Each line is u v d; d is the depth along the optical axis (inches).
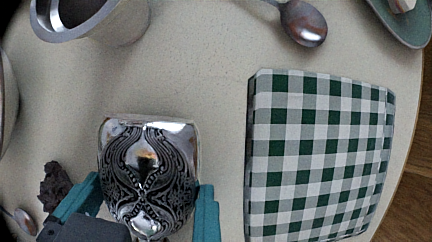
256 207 7.94
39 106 6.55
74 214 2.93
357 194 8.49
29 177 6.86
